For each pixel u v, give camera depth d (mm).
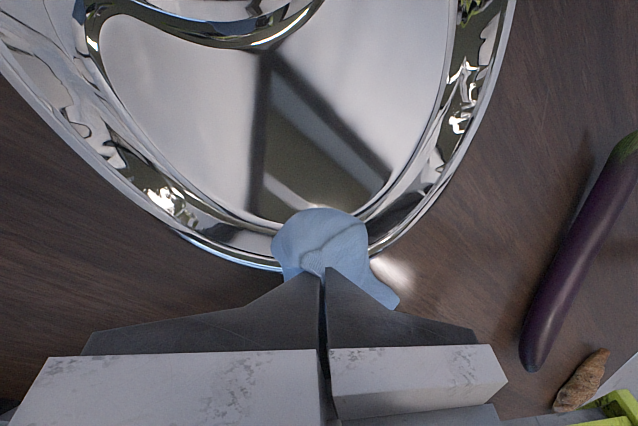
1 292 125
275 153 126
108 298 141
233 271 153
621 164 168
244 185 130
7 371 146
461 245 194
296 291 56
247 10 96
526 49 134
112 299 141
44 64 84
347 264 85
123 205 120
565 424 61
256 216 139
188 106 108
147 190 107
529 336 259
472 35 116
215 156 120
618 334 371
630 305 331
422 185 144
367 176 145
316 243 66
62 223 117
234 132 117
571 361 375
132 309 148
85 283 133
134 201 103
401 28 114
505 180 174
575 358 373
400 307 211
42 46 83
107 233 124
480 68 119
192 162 118
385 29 113
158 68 99
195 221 119
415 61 122
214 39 99
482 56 117
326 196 144
